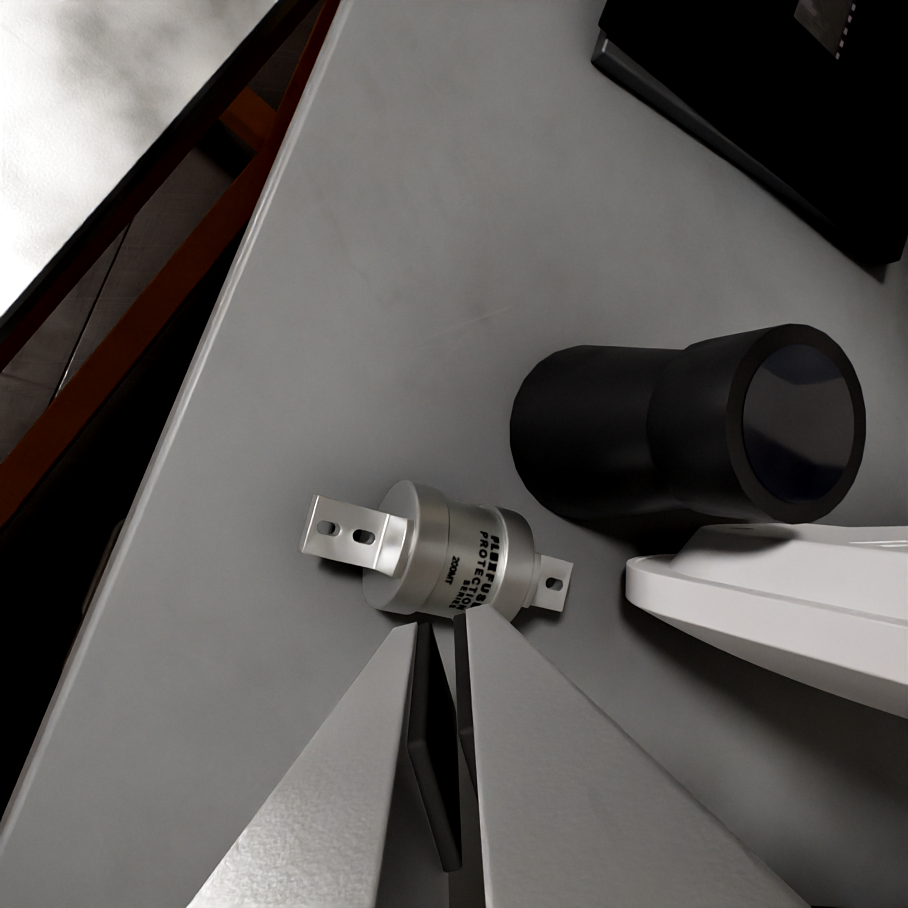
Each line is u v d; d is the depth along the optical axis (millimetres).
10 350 218
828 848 235
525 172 184
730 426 123
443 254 174
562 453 166
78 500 849
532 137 185
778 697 225
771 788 224
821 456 133
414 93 171
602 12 185
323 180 161
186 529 149
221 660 153
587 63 192
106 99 192
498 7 180
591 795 50
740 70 199
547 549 188
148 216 879
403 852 56
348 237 164
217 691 152
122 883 145
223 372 152
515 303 183
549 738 59
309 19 963
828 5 218
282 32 251
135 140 196
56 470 839
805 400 131
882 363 245
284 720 159
